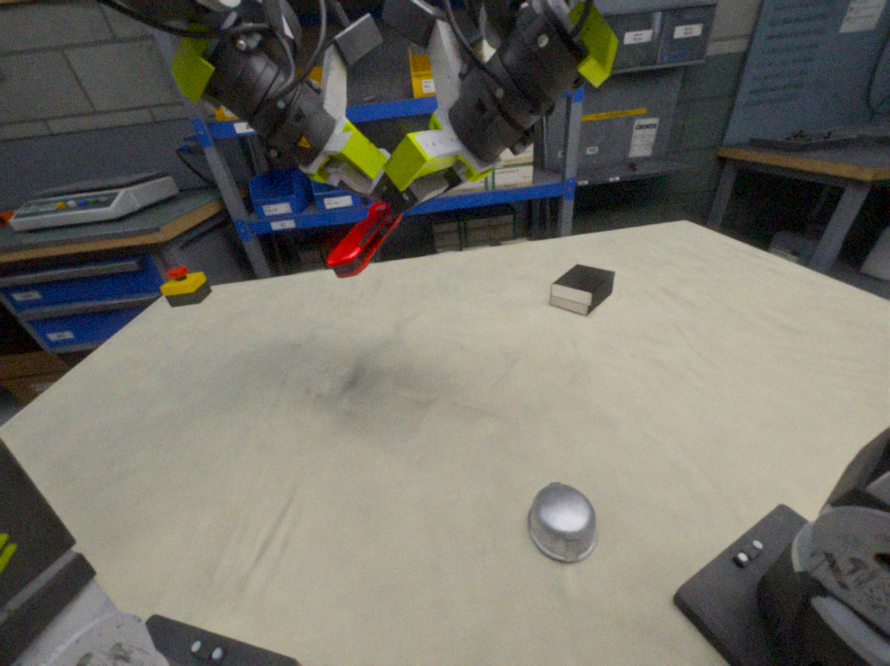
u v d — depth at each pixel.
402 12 0.264
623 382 0.478
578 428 0.422
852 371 0.454
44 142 1.370
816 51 1.439
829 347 0.495
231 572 0.326
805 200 1.803
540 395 0.474
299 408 0.500
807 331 0.529
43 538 0.149
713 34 1.394
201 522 0.370
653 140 1.573
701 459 0.373
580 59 0.233
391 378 0.534
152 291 1.063
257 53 0.285
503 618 0.277
